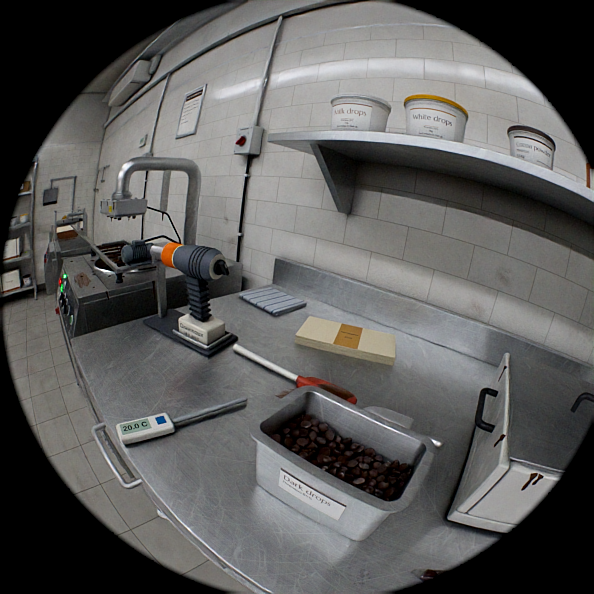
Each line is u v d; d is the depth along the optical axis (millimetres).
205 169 1236
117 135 2102
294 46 802
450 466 341
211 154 1193
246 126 1034
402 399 512
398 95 668
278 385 515
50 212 2269
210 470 305
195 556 628
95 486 748
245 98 1006
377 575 171
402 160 641
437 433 419
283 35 816
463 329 704
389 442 287
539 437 211
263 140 999
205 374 506
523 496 171
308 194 938
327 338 674
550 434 211
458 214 675
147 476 260
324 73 778
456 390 547
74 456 839
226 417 411
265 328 727
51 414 997
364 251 867
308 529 241
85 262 873
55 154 1977
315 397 336
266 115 964
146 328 618
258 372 544
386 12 549
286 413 311
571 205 375
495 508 193
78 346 469
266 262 1111
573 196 312
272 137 647
